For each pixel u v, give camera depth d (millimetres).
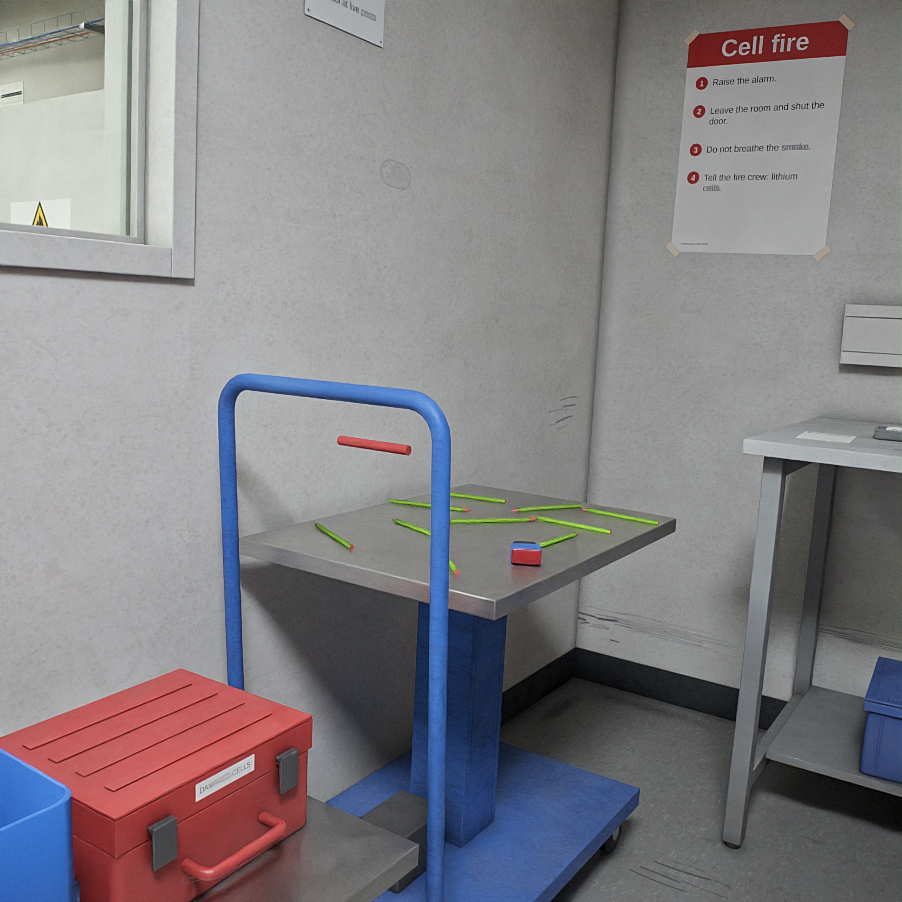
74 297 1240
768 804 2113
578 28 2360
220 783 988
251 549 1484
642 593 2691
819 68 2272
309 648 1755
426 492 2029
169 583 1444
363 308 1766
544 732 2448
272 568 1641
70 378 1251
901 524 2271
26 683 1249
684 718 2573
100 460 1309
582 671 2826
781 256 2374
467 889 1510
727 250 2452
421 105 1839
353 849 1089
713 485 2538
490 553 1471
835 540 2366
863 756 1901
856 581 2345
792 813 2075
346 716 1881
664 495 2623
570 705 2630
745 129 2392
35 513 1231
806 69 2290
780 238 2370
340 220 1678
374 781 1854
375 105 1720
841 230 2284
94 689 1346
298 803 1113
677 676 2649
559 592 2683
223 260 1456
